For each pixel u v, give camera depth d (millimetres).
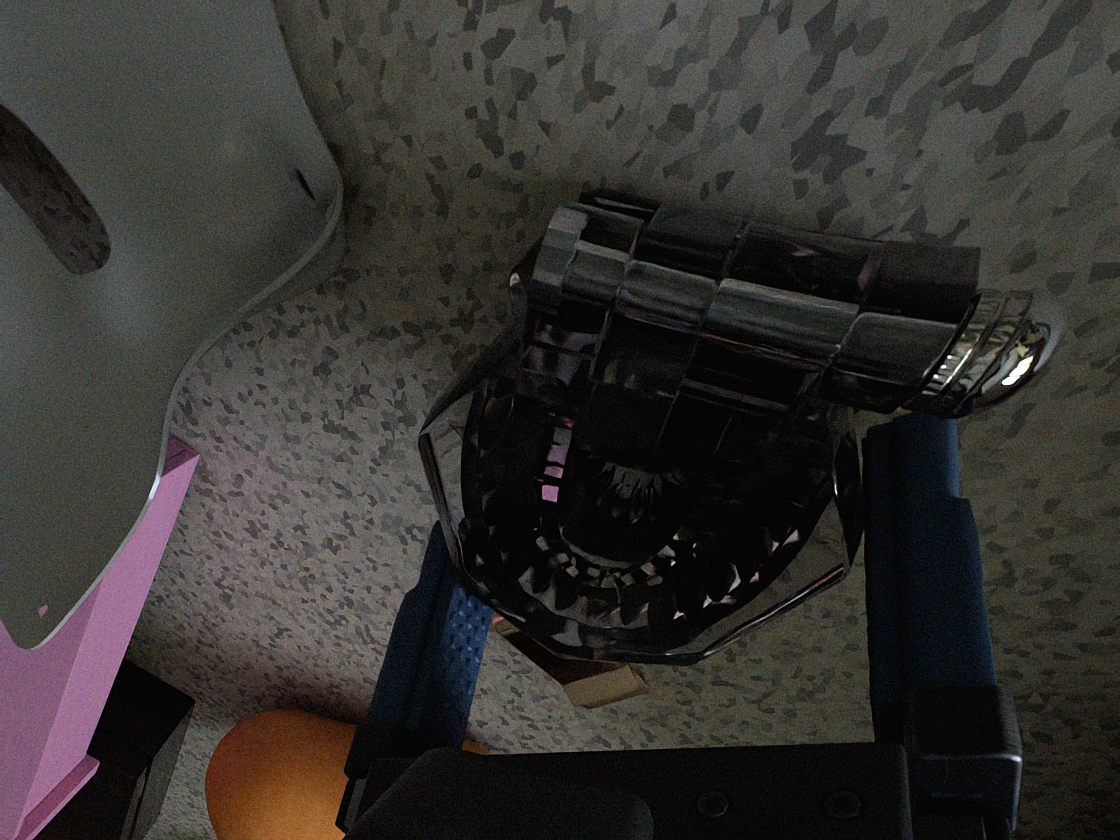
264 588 303
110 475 210
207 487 276
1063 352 165
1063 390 168
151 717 371
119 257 185
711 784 110
